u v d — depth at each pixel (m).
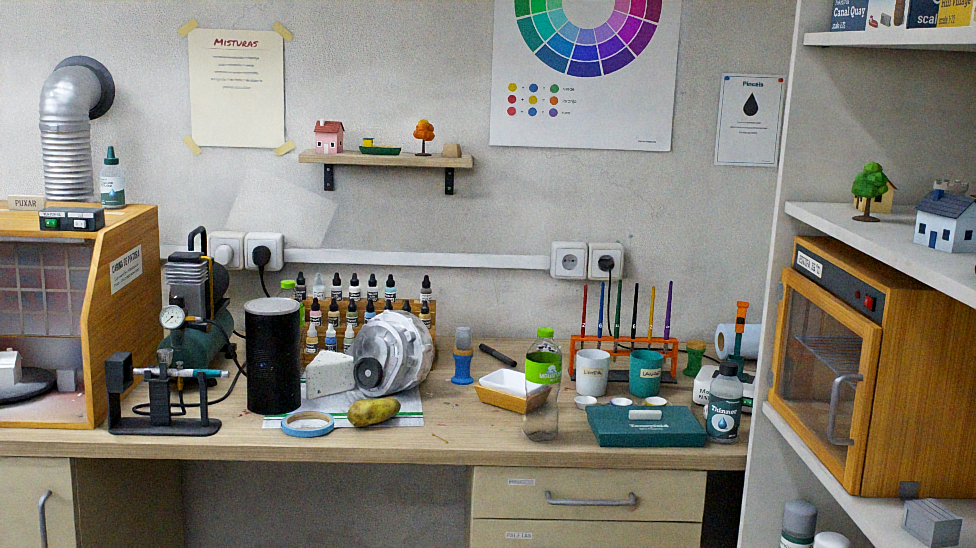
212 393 1.816
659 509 1.659
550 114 2.119
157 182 2.132
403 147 2.130
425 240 2.183
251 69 2.074
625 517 1.661
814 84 1.432
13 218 1.742
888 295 1.158
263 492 2.322
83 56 2.058
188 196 2.142
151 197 2.140
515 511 1.652
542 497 1.647
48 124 1.942
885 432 1.199
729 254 2.213
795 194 1.472
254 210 2.154
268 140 2.113
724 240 2.205
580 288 2.222
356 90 2.097
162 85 2.081
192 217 2.154
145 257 1.872
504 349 2.148
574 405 1.823
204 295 1.860
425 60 2.086
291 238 2.172
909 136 1.456
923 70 1.432
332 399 1.804
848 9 1.328
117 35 2.053
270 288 2.199
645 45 2.089
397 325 1.803
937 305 1.160
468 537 1.831
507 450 1.608
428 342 1.816
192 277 1.812
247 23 2.055
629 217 2.185
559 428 1.709
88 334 1.590
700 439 1.648
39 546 1.640
